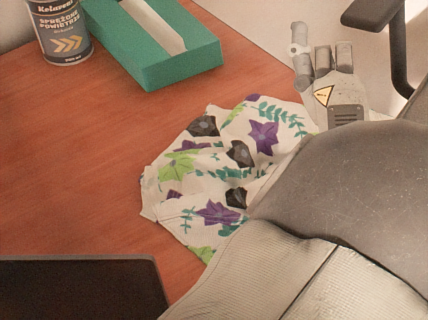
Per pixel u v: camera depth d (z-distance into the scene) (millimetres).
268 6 1795
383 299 366
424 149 396
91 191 1245
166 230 1192
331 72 1091
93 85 1398
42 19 1372
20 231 1198
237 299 371
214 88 1383
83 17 1413
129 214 1214
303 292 367
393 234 375
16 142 1317
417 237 374
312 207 386
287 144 1243
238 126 1244
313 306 364
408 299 370
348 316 363
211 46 1388
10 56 1454
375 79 2113
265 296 366
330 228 380
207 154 1220
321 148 405
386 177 385
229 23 1761
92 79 1408
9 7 1467
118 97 1377
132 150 1298
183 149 1284
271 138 1258
